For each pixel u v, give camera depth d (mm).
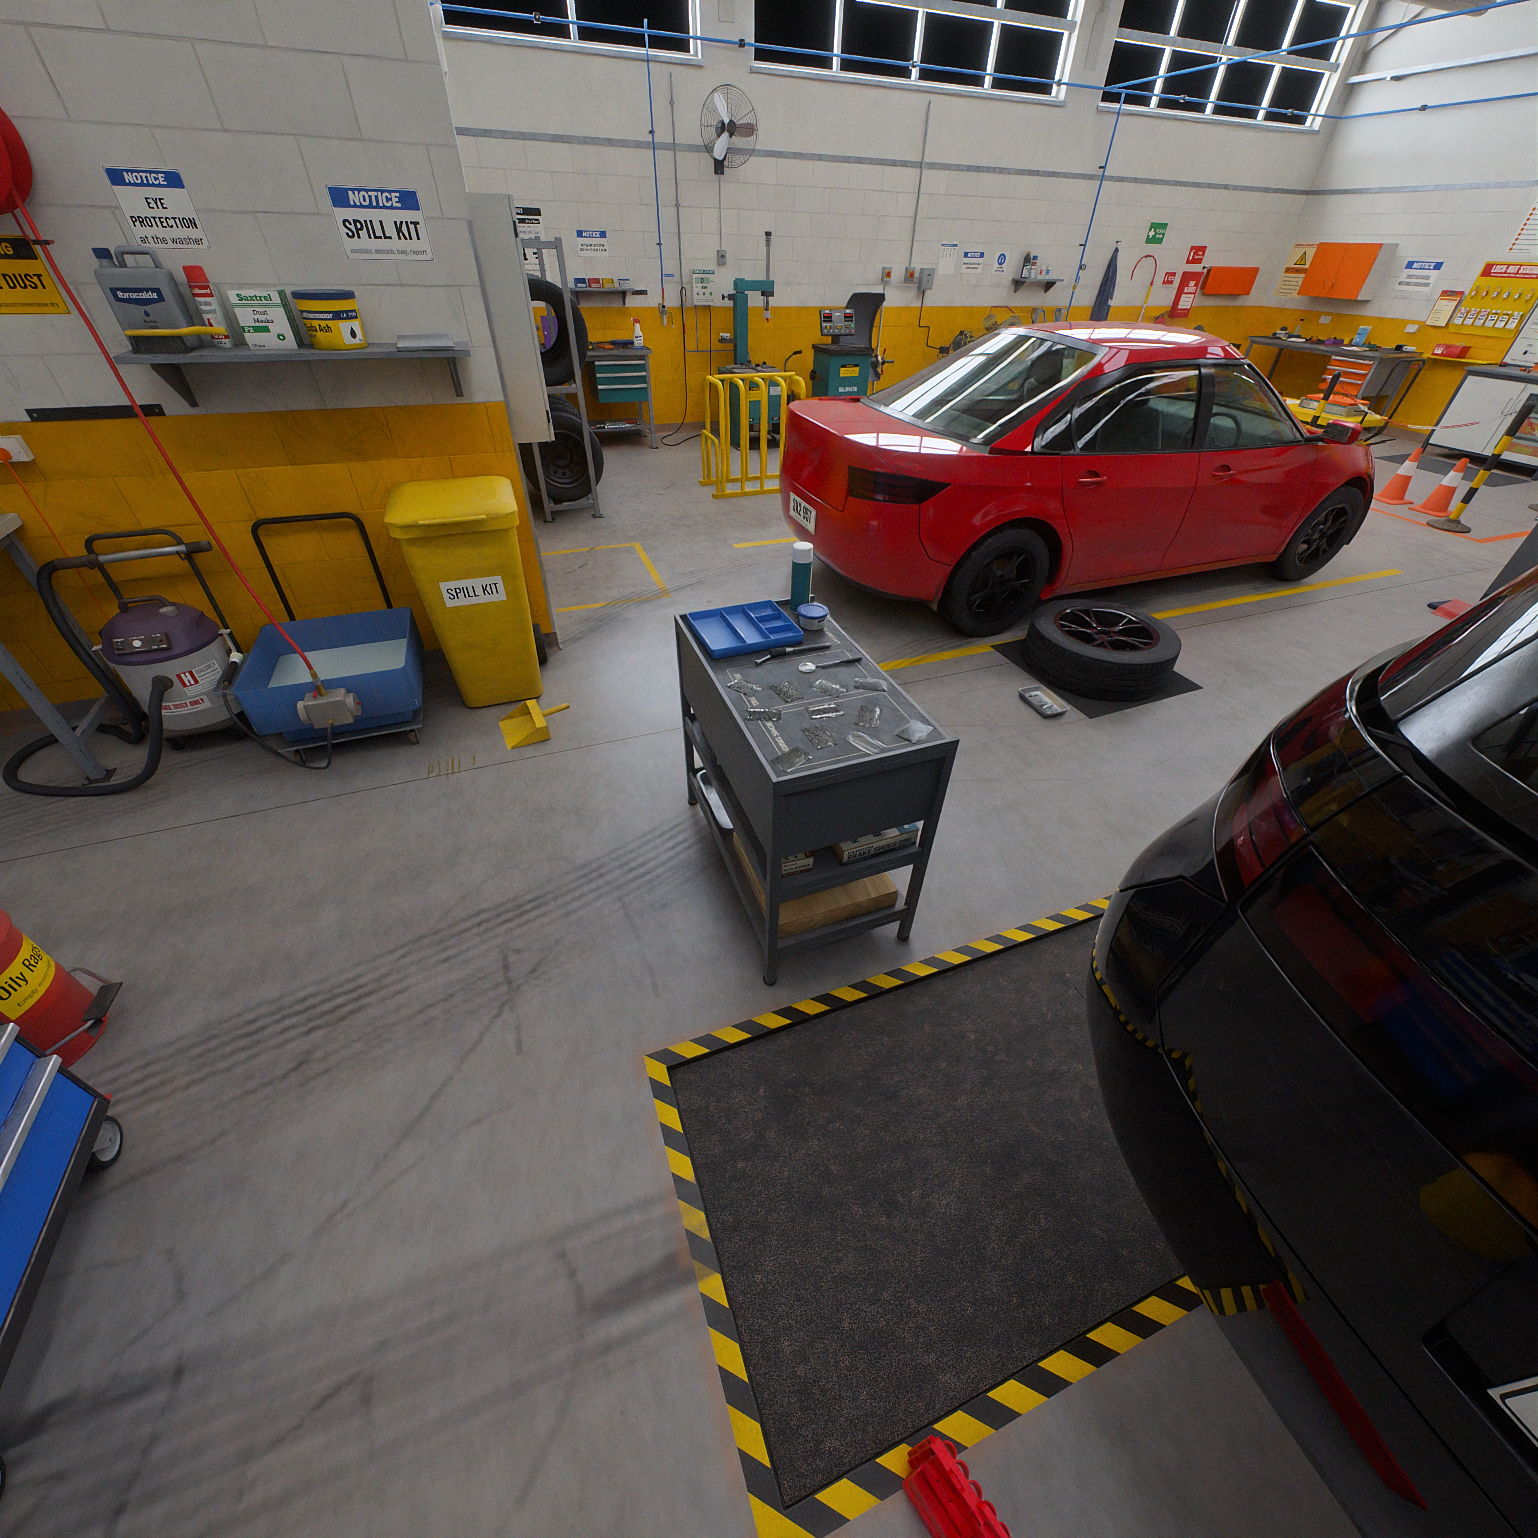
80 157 2036
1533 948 571
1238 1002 839
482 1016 1889
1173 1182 965
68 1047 1737
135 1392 1266
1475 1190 608
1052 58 6889
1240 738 3066
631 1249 1464
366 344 2438
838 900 1984
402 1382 1286
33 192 2043
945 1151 1656
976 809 2635
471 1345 1331
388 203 2335
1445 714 726
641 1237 1482
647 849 2419
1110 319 8693
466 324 2613
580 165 5941
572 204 6079
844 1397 1299
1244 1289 861
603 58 5594
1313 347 8297
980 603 3876
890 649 3655
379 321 2515
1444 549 5139
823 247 7012
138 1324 1344
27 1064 1344
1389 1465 713
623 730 2996
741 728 1632
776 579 4370
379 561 3006
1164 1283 1456
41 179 2034
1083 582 3830
